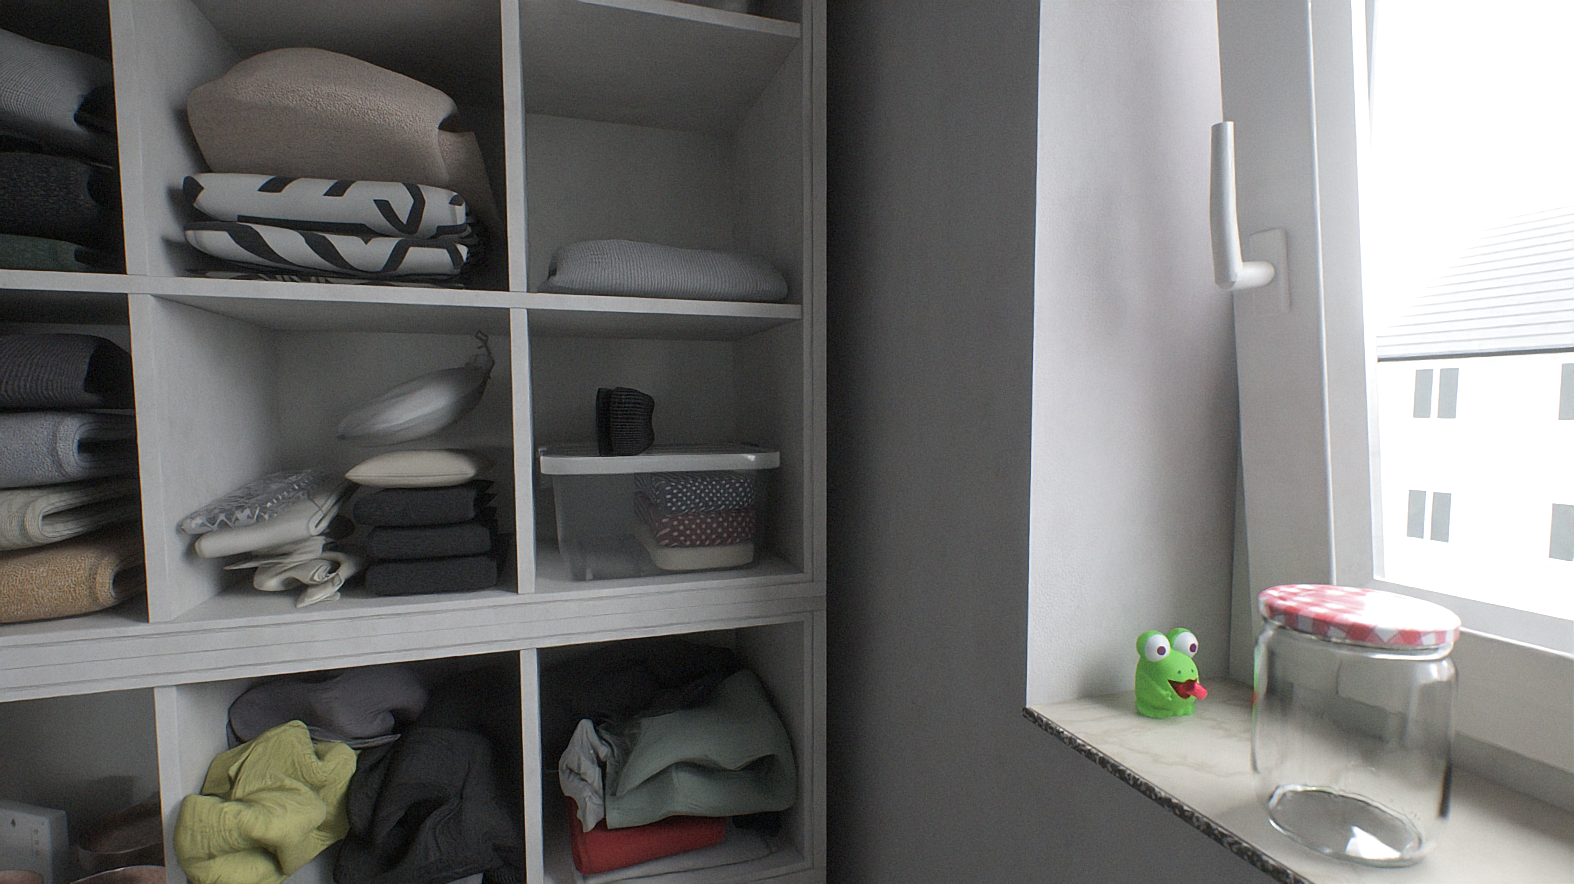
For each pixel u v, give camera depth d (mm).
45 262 725
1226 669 767
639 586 909
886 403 954
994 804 743
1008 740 717
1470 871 443
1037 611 686
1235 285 615
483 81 1060
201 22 870
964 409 777
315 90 769
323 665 804
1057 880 652
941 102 806
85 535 891
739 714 1044
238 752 846
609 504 1255
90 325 1014
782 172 1020
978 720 767
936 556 841
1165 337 713
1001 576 721
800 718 1005
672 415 1280
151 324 742
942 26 800
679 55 982
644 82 1064
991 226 723
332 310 868
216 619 770
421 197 820
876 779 1013
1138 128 687
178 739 773
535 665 883
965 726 791
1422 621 431
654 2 876
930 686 862
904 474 911
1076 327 679
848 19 1038
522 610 867
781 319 968
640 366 1257
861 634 1049
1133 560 718
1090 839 611
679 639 1192
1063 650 698
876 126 961
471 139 889
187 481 807
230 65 950
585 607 890
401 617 826
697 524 967
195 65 852
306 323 1004
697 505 967
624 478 1260
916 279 869
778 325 1041
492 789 920
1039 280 663
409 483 875
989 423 734
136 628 748
